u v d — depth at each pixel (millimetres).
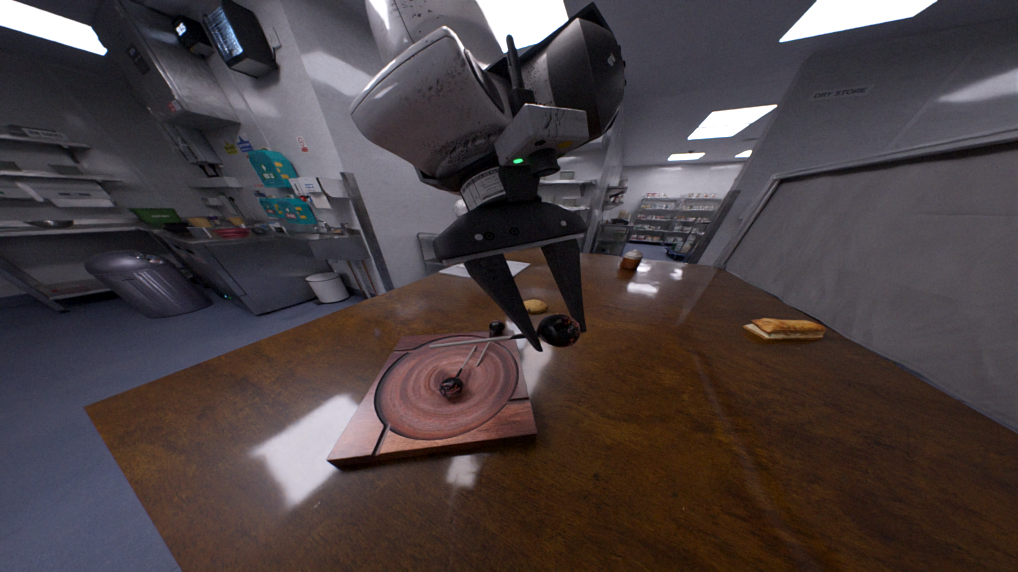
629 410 326
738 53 1475
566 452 268
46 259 1979
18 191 1723
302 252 1520
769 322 525
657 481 242
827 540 202
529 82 175
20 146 1781
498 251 159
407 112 92
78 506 701
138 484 228
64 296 1805
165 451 258
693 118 2553
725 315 627
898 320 457
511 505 220
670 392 359
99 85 1968
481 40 126
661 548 194
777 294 778
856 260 567
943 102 1353
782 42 1368
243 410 310
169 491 223
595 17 168
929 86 1346
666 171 5300
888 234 519
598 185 2374
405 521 207
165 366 1282
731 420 314
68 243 2040
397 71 82
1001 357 339
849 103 1489
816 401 350
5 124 1720
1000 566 189
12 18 1344
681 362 430
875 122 1485
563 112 93
